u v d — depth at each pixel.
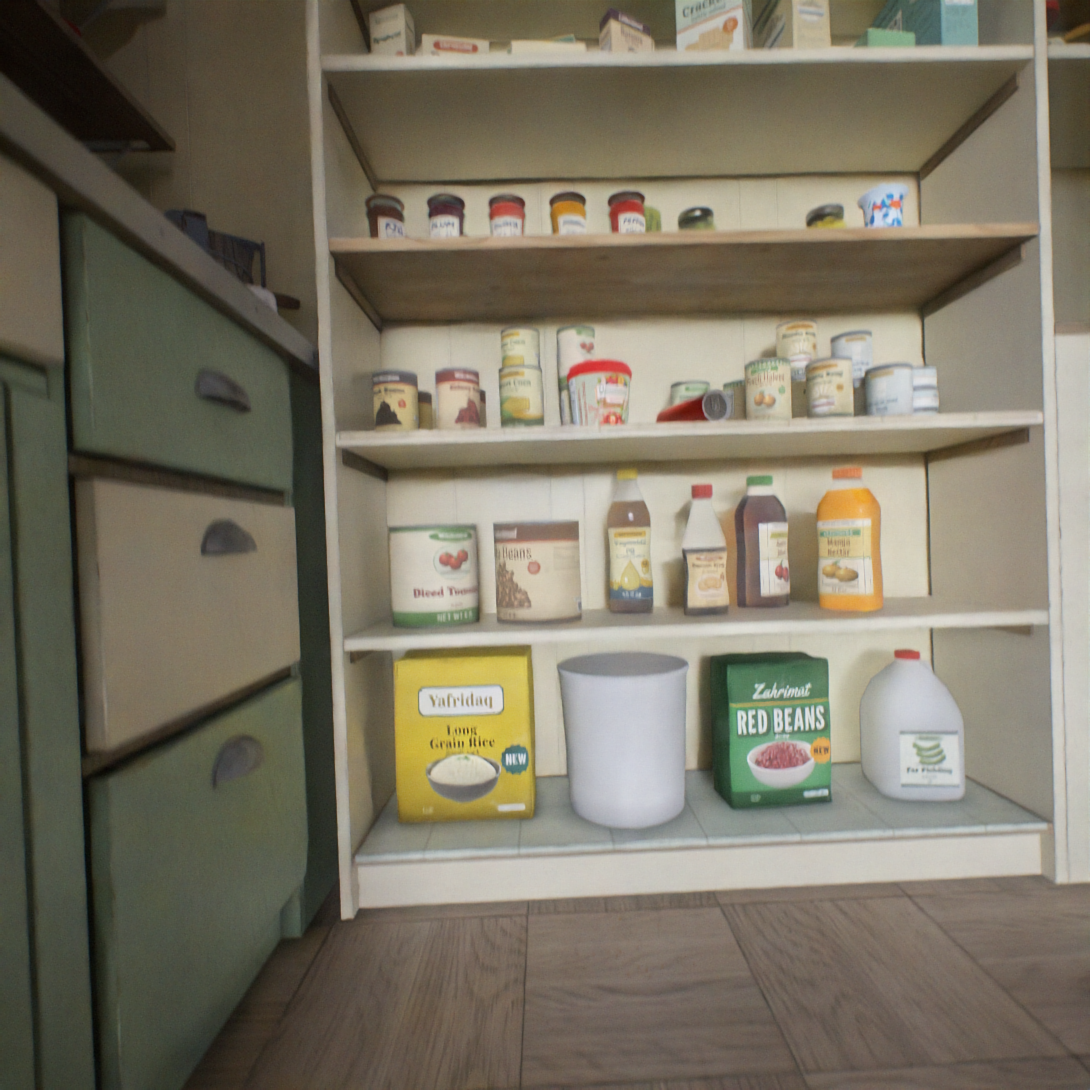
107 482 0.517
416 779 1.060
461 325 1.265
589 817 1.046
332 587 0.953
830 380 1.023
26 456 0.439
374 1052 0.704
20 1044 0.417
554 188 1.267
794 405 1.155
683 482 1.280
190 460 0.641
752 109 1.069
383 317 1.225
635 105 1.049
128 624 0.537
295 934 0.918
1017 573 1.046
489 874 0.994
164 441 0.597
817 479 1.287
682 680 1.057
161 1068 0.560
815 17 1.054
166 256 0.584
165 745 0.597
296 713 0.886
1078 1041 0.684
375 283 1.068
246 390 0.769
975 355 1.128
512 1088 0.651
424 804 1.062
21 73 1.009
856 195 1.283
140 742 0.574
